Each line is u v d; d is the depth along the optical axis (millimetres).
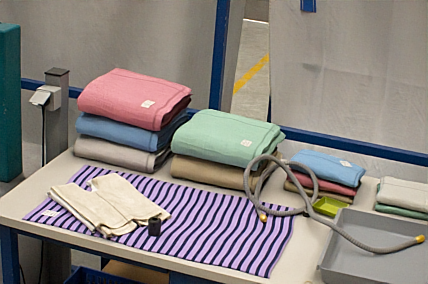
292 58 2828
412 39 2626
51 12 2952
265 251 1908
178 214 2062
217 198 2172
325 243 1877
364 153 2635
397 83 2734
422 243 2003
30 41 3087
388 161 2812
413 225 2023
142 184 2220
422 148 2759
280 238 1978
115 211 1999
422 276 1839
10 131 2325
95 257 3486
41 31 3010
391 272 1849
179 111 2390
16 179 2410
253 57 7020
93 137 2359
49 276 2634
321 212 2137
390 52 2707
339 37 2736
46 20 2977
